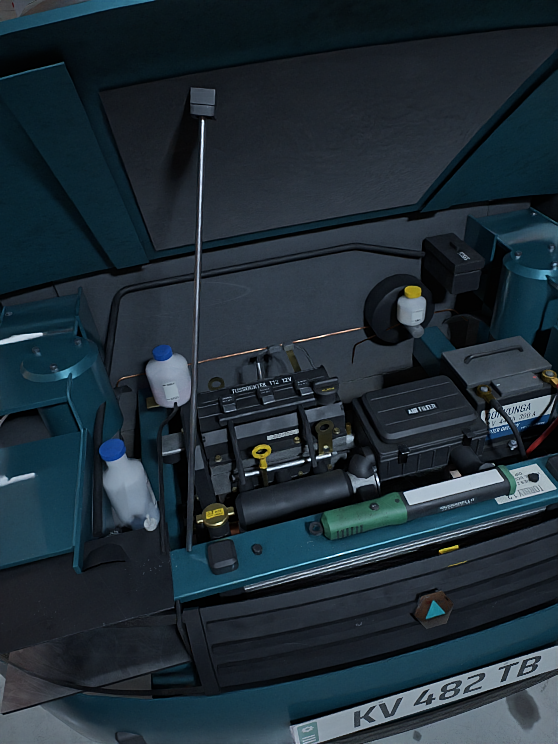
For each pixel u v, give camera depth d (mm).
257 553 871
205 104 681
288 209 1202
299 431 1145
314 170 1036
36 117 637
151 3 498
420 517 894
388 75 757
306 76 713
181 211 1081
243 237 1318
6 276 1169
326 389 1124
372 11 608
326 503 1079
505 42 733
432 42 697
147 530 926
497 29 704
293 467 1193
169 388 1238
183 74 652
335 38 649
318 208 1236
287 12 575
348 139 939
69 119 661
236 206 1121
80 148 739
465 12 651
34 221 966
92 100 661
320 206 1227
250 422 1122
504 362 1220
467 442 1101
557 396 1193
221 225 1203
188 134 799
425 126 953
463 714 1436
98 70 604
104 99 658
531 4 662
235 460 1124
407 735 1397
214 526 898
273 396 1141
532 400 1180
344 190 1167
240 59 648
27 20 488
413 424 1085
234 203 1104
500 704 1455
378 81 768
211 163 912
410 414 1107
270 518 1065
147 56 600
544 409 1210
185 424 1173
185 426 1168
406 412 1113
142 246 1222
